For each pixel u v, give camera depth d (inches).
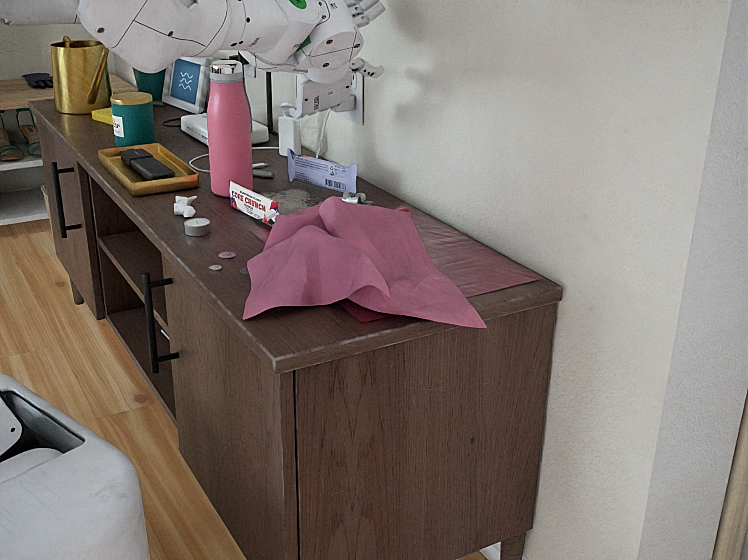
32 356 82.45
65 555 36.95
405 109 56.66
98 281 75.82
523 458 49.62
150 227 52.86
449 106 52.25
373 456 43.69
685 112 37.09
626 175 40.75
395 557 47.19
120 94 69.30
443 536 48.55
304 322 41.29
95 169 63.85
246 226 53.22
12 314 90.63
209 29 38.81
